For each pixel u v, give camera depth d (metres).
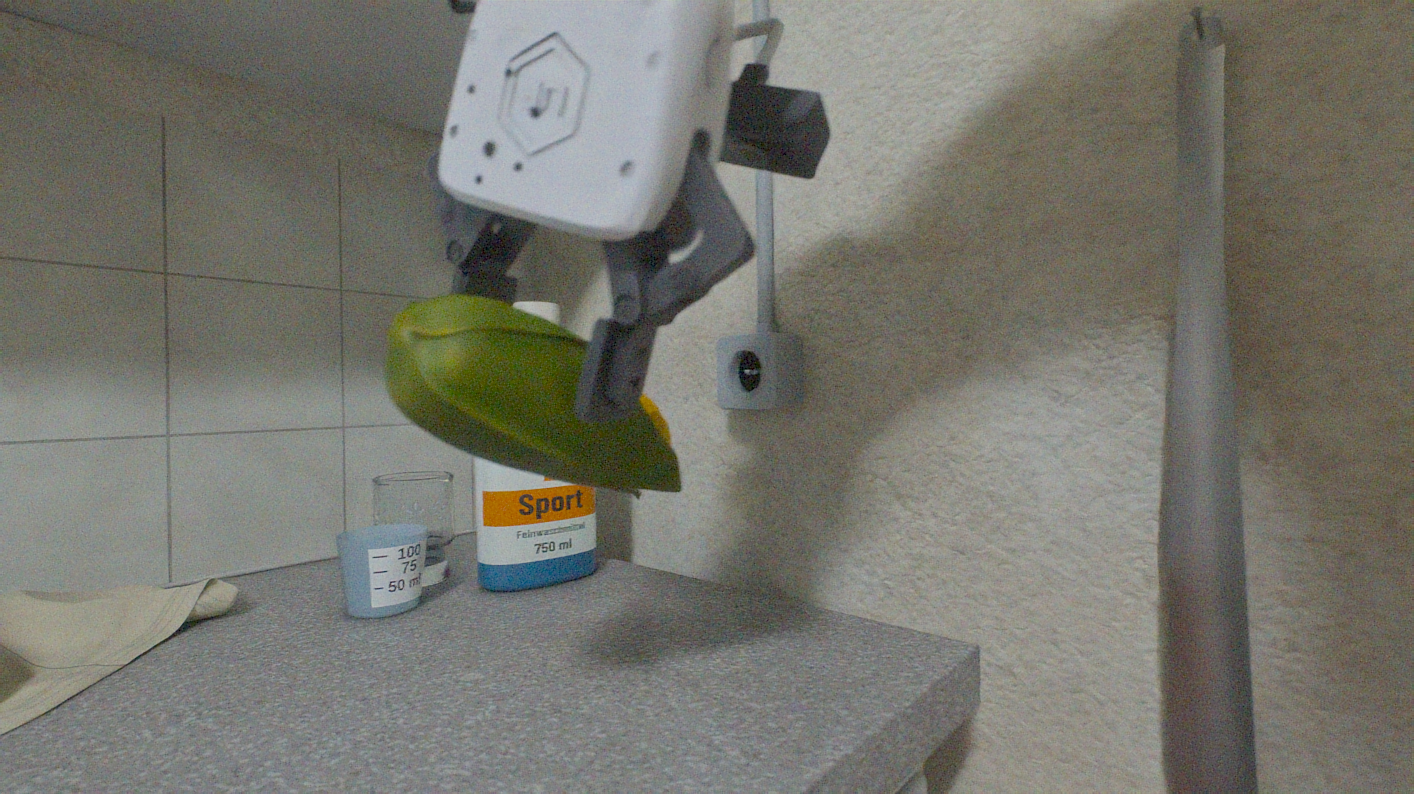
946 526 0.535
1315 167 0.387
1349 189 0.378
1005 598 0.505
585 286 0.841
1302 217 0.391
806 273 0.621
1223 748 0.410
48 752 0.326
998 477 0.507
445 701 0.373
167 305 0.613
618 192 0.220
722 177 0.688
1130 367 0.449
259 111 0.671
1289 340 0.395
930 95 0.540
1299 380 0.393
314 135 0.708
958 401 0.527
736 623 0.490
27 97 0.547
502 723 0.347
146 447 0.600
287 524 0.683
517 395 0.238
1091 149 0.463
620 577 0.619
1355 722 0.378
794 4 0.626
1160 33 0.436
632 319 0.236
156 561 0.604
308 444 0.698
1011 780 0.504
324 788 0.291
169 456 0.612
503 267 0.288
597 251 0.824
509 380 0.235
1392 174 0.366
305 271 0.698
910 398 0.554
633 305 0.237
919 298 0.548
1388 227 0.367
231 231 0.650
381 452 0.754
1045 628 0.487
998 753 0.510
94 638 0.464
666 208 0.228
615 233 0.223
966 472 0.524
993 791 0.513
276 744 0.329
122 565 0.587
